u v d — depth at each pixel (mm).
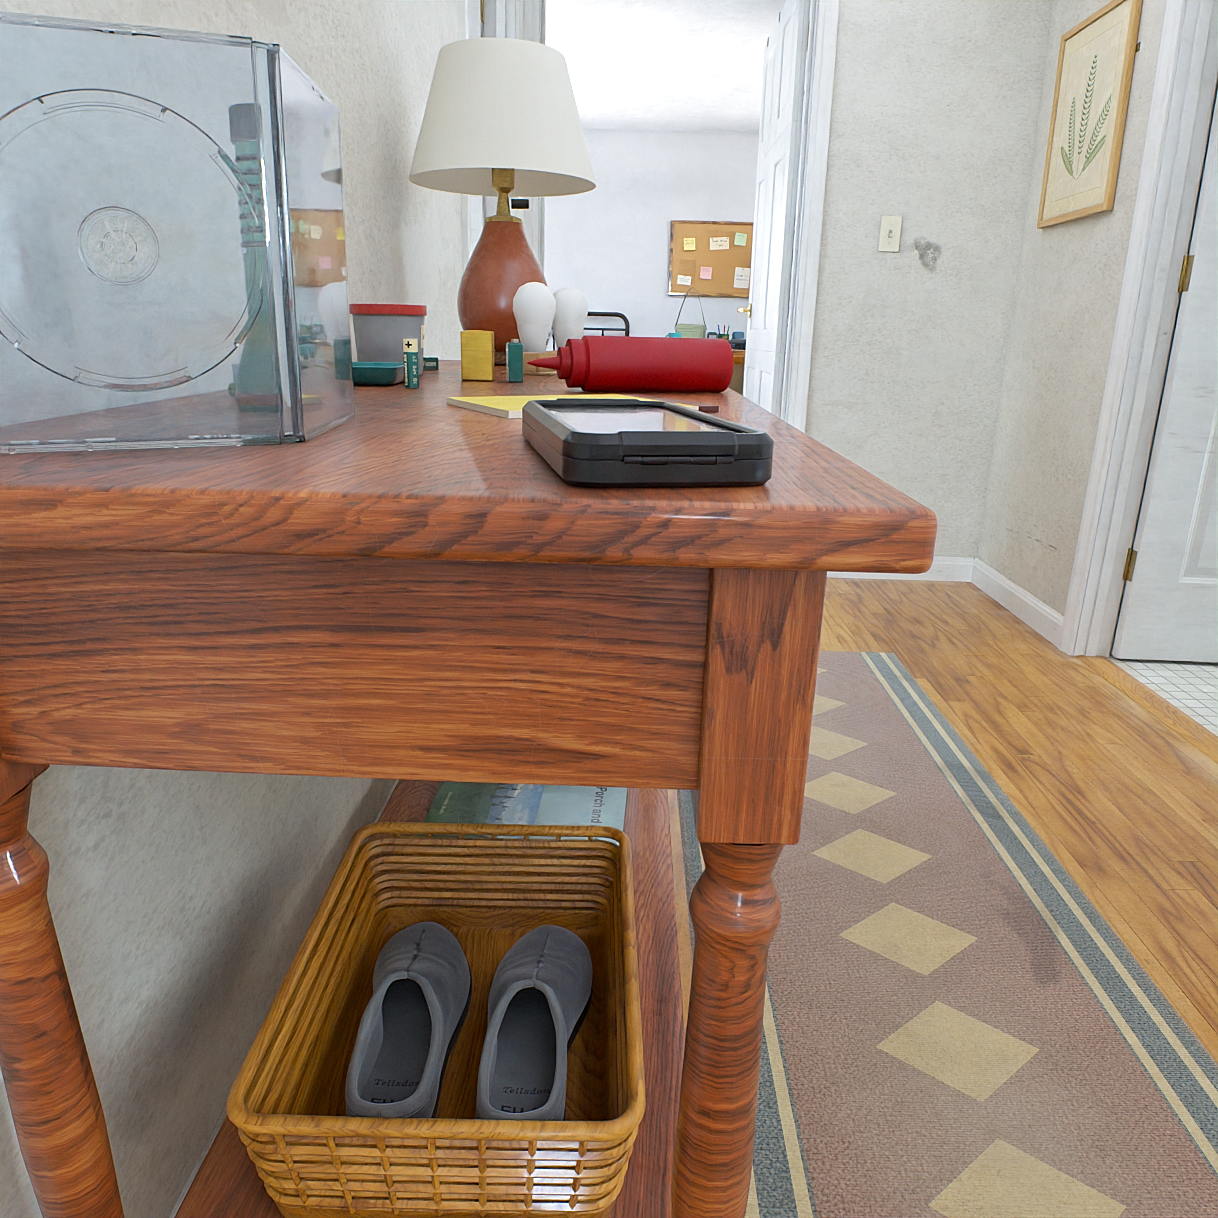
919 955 1273
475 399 699
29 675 406
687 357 887
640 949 982
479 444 474
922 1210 890
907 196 2890
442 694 403
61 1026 475
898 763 1853
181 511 332
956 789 1750
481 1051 830
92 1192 506
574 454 348
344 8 1141
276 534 334
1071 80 2555
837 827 1606
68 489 333
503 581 386
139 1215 723
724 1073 453
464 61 1268
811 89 2802
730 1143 467
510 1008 865
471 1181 632
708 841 407
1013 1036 1123
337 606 392
